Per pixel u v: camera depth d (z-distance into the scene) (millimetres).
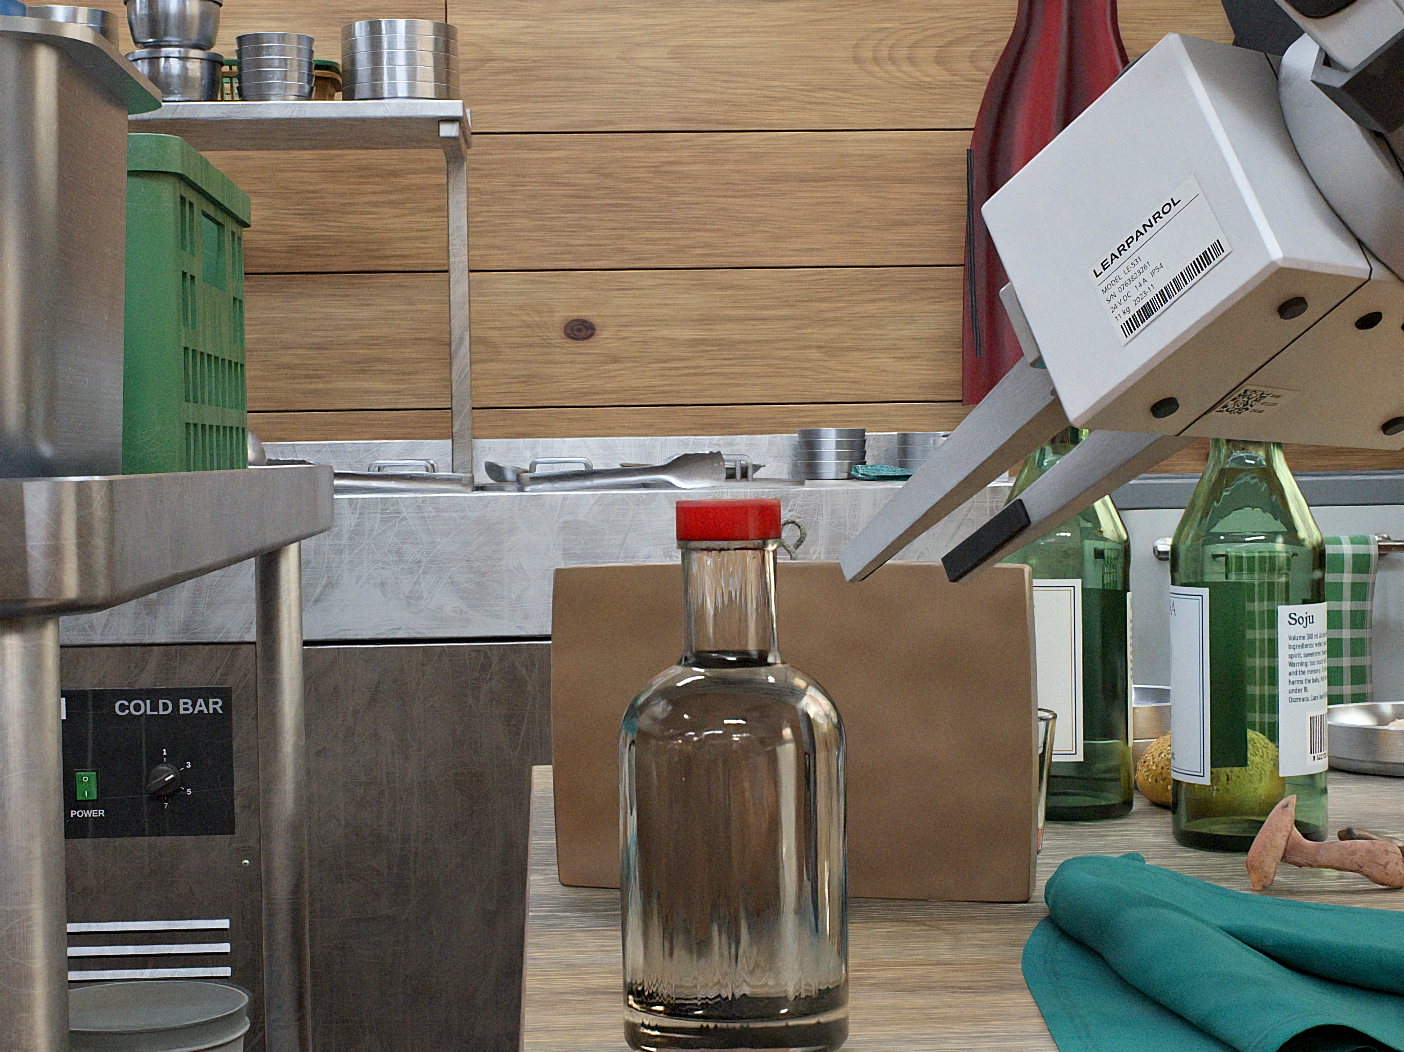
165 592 2517
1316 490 2678
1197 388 519
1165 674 2674
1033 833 909
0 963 660
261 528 997
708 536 679
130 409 1063
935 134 3253
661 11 3226
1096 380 513
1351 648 2620
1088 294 515
